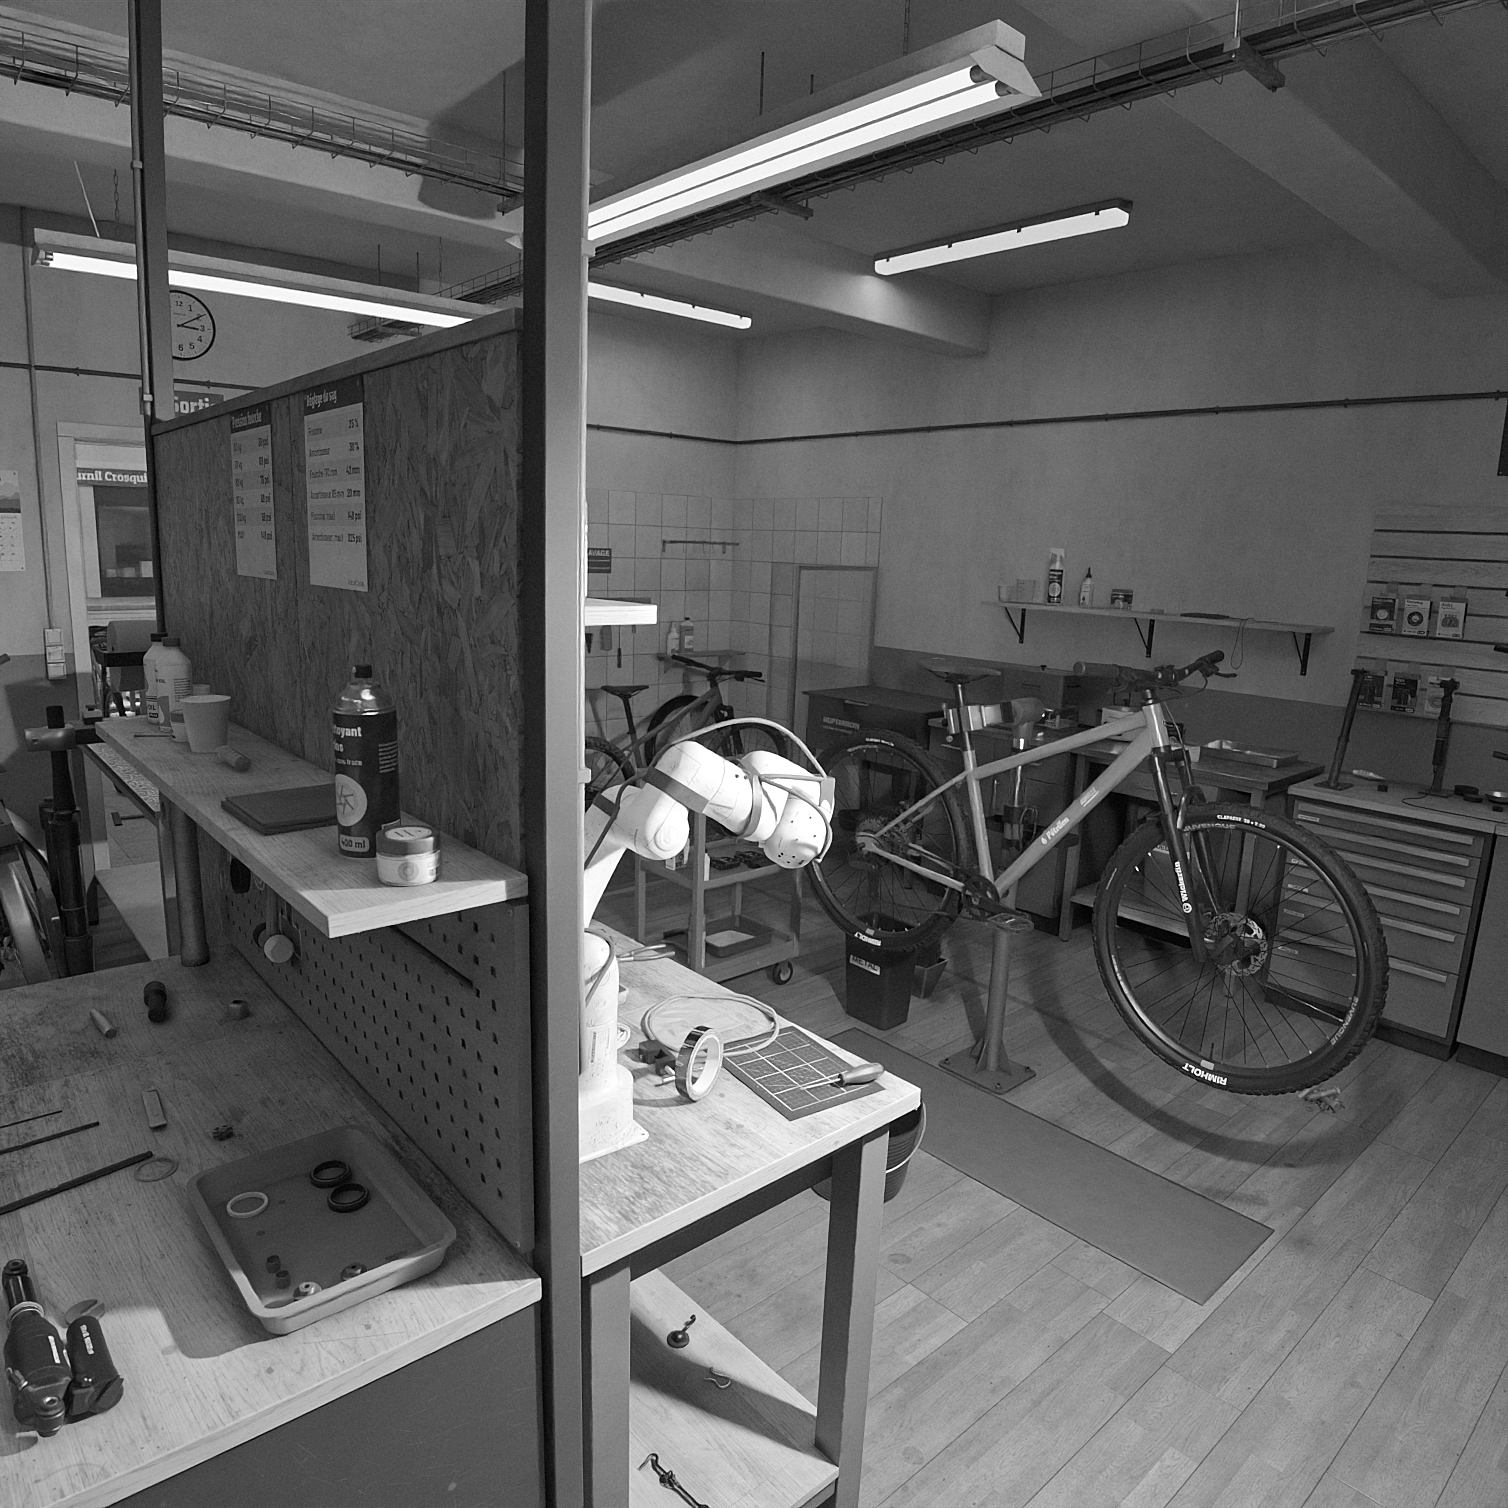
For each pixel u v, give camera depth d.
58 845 1.836
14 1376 0.854
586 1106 1.314
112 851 5.356
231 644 1.746
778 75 2.787
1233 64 1.885
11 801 4.365
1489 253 3.260
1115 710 4.529
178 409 4.532
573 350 0.929
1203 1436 1.959
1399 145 2.596
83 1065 1.491
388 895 0.948
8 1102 1.380
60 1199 1.184
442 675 1.123
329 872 1.006
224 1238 1.080
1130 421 4.664
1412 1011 3.566
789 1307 2.298
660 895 5.026
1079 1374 2.118
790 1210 2.649
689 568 6.616
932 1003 3.919
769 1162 1.334
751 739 6.890
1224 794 4.030
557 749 0.994
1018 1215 2.652
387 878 0.972
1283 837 2.310
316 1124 1.375
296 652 1.488
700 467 6.541
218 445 1.689
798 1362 2.137
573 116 0.887
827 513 6.145
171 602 2.053
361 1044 1.409
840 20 2.469
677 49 2.652
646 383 6.162
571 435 0.944
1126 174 3.396
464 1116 1.169
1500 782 3.719
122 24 2.517
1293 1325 2.263
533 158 0.891
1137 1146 2.983
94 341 4.268
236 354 4.652
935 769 3.058
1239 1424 1.988
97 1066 1.491
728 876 3.688
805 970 4.190
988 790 4.770
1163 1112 3.174
